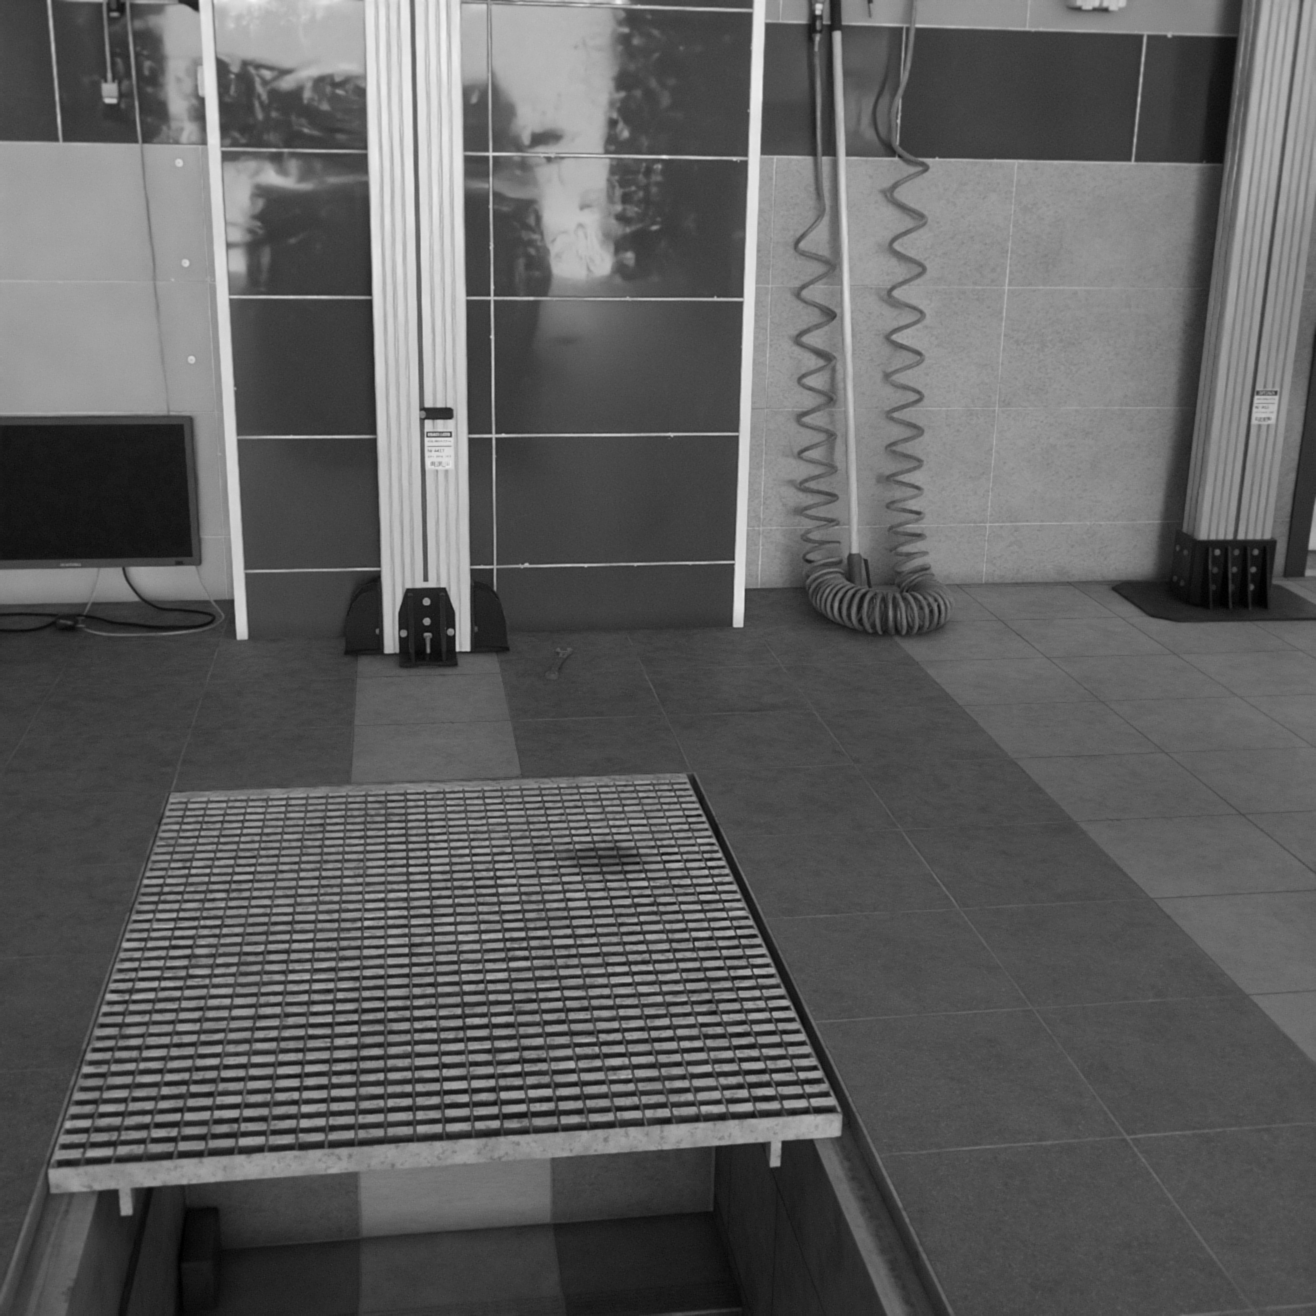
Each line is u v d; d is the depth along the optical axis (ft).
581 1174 8.846
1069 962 7.806
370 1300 8.291
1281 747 10.652
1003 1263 5.705
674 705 11.204
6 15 12.001
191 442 12.819
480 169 11.727
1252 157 12.857
